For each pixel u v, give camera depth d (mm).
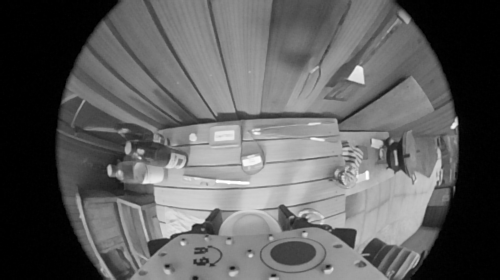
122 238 450
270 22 144
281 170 472
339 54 190
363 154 725
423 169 1235
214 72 257
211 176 460
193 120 507
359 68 180
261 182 462
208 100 391
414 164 387
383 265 415
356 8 59
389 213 1080
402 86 179
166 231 399
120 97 223
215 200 443
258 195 452
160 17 77
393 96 254
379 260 551
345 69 241
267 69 276
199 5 84
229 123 500
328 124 514
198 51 186
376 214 1092
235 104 444
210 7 98
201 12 98
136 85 213
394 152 495
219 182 457
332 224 430
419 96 162
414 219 961
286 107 489
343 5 68
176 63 194
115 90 179
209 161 470
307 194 456
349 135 753
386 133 781
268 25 143
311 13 108
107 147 603
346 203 1134
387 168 697
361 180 657
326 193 458
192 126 494
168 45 144
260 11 114
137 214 1009
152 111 366
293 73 278
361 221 1083
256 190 456
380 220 1067
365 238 1022
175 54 177
